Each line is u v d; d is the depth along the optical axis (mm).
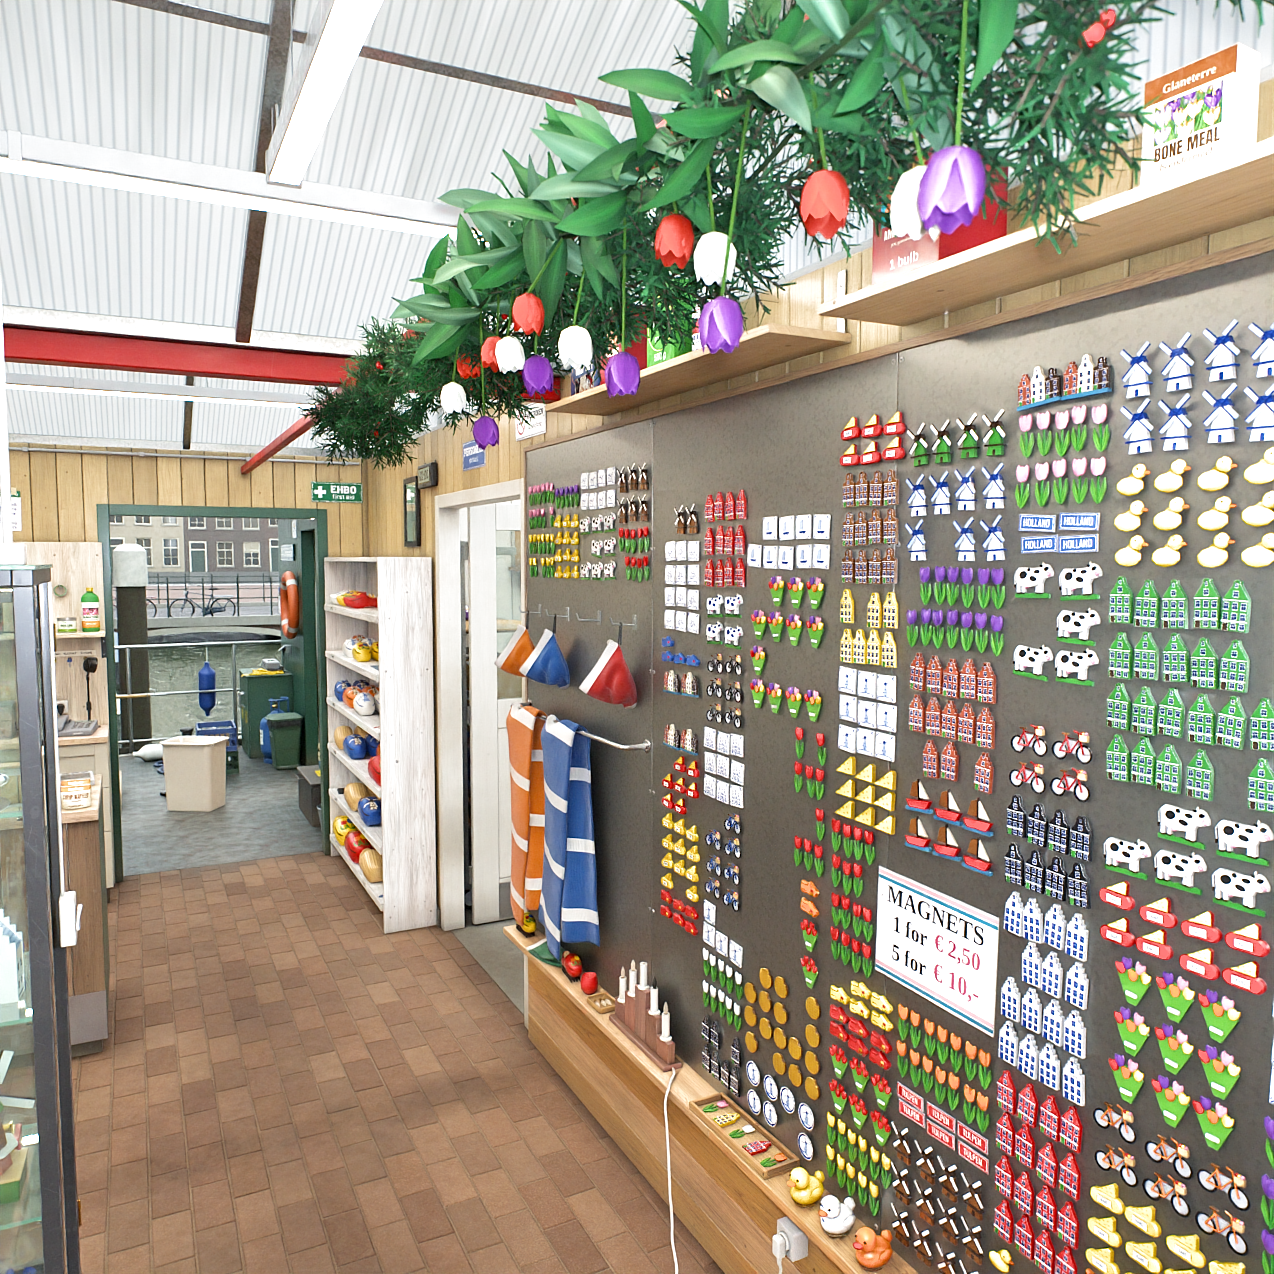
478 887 4890
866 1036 1989
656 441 2706
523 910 3489
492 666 4845
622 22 2194
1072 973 1541
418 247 2696
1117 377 1446
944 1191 1806
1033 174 742
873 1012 1963
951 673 1747
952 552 1748
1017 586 1611
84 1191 2843
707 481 2476
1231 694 1312
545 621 3475
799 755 2160
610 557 2989
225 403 5374
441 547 4693
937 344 1763
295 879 5616
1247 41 1325
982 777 1691
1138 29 1464
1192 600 1356
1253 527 1279
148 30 1997
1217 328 1312
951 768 1755
